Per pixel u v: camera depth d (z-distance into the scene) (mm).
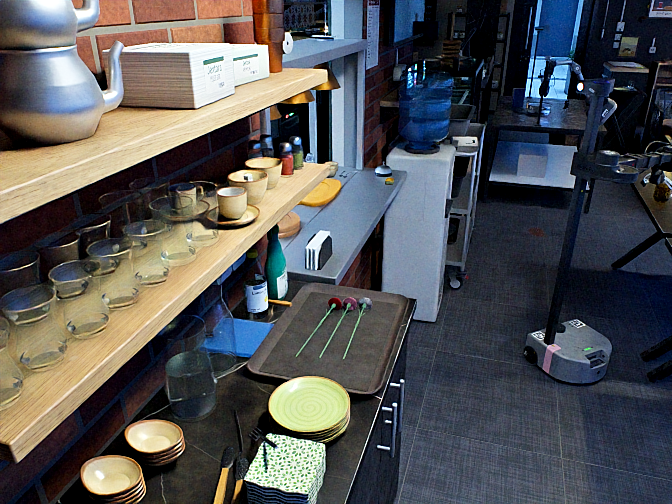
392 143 3260
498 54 8225
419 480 2093
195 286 864
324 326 1454
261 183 1151
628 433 2308
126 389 1108
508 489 2051
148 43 1031
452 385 2607
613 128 6265
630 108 6124
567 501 1998
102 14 906
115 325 747
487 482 2082
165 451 989
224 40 1306
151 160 1090
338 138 2720
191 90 852
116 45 732
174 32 1105
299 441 996
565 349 2598
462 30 8155
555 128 4450
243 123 1450
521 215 4632
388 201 2335
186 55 829
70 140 670
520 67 8347
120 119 800
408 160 2725
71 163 586
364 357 1328
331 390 1155
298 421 1076
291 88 1140
